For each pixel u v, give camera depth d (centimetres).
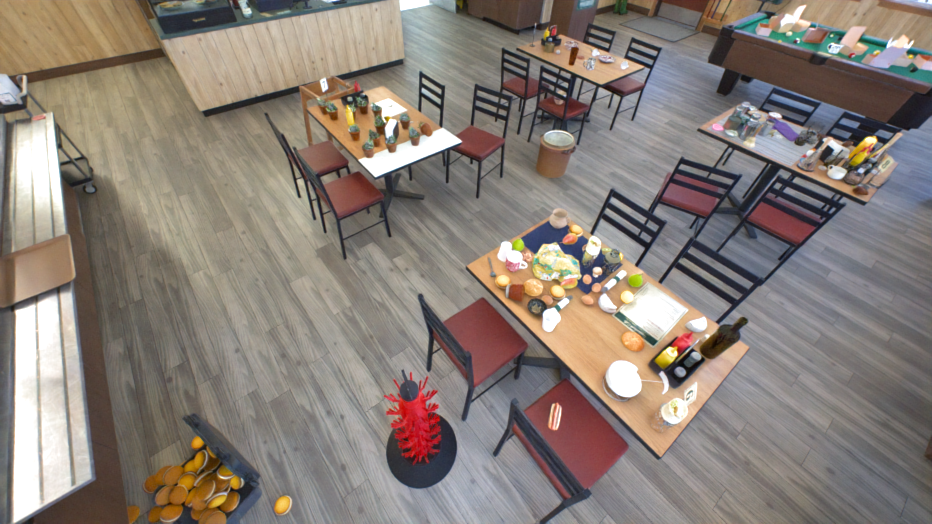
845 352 253.6
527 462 204.0
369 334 254.7
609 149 417.9
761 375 241.1
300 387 229.1
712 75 562.4
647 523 186.8
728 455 208.7
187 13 378.8
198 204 340.3
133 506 184.0
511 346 199.6
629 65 391.1
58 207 217.1
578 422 174.0
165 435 209.1
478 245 313.5
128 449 204.0
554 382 234.8
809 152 271.3
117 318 258.7
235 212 334.2
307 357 242.4
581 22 563.5
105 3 495.8
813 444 213.6
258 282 282.3
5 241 198.3
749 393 232.9
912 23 504.0
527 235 216.6
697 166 256.4
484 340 201.6
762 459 207.7
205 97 431.8
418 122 301.9
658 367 157.8
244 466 167.0
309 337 252.2
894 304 281.8
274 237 314.4
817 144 279.7
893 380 240.8
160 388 226.8
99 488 165.8
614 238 322.7
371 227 325.2
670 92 519.7
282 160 389.6
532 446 166.6
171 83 504.0
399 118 289.7
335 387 229.6
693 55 615.7
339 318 262.7
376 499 191.0
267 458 202.5
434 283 285.4
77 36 498.0
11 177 234.8
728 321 268.2
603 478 199.7
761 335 261.1
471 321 209.4
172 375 232.4
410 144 279.5
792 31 470.3
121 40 526.0
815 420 222.6
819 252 316.9
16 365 152.6
